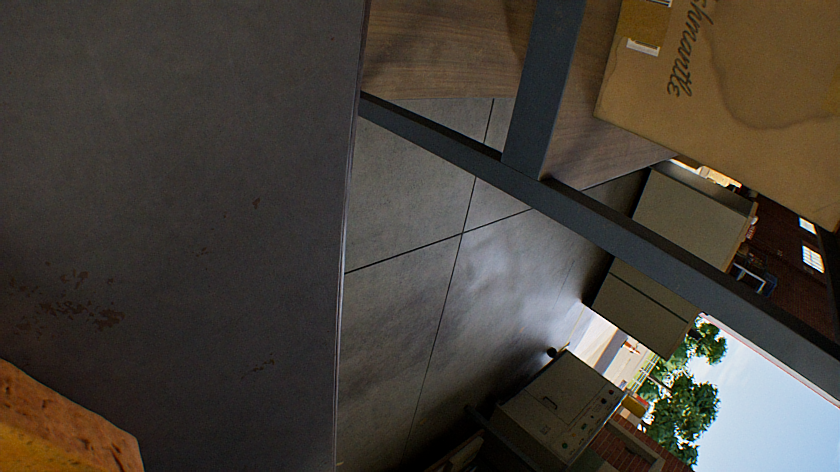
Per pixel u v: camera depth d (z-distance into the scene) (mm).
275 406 120
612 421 3060
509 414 2684
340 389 1523
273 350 108
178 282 78
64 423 61
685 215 2549
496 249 1796
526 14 982
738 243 2277
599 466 3040
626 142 614
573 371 3113
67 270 60
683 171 2781
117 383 77
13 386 53
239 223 83
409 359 1767
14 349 57
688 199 2508
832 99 262
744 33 312
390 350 1621
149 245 70
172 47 57
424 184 1268
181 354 87
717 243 2400
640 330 3001
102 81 52
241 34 64
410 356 1759
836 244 585
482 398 2836
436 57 866
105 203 61
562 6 379
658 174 2644
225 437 111
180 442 99
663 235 2712
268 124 76
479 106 1258
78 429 65
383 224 1233
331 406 142
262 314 99
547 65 414
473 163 534
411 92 871
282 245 93
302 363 119
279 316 103
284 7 66
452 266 1616
